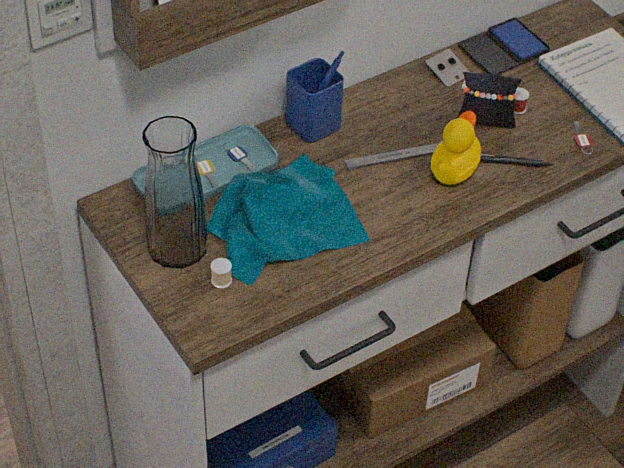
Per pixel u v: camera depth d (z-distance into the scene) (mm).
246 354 1729
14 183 1755
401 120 1960
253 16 1689
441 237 1806
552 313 2245
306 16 1876
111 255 1786
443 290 1906
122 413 2110
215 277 1725
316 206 1824
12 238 1820
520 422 2595
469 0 2056
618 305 2421
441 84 2016
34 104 1685
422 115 1968
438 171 1835
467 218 1831
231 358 1715
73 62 1690
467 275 1981
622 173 1983
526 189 1871
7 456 2512
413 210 1838
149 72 1777
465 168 1846
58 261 1903
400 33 2016
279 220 1801
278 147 1915
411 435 2236
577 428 2588
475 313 2382
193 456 1832
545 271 2320
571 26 2121
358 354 1889
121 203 1834
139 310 1772
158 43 1627
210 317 1704
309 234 1798
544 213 1927
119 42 1665
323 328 1792
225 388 1754
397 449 2216
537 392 2645
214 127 1921
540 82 2026
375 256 1780
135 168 1884
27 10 1583
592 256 2217
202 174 1866
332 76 1881
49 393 2091
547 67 2038
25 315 1938
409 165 1897
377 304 1830
